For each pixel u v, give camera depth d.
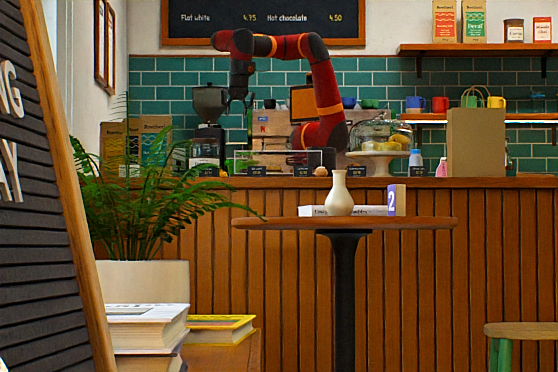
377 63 7.826
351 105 7.366
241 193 5.513
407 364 5.492
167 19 7.800
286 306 5.495
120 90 7.461
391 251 5.512
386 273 5.508
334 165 5.964
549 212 5.531
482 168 5.580
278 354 5.485
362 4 7.824
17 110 0.764
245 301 5.493
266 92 7.807
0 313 0.653
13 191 0.725
